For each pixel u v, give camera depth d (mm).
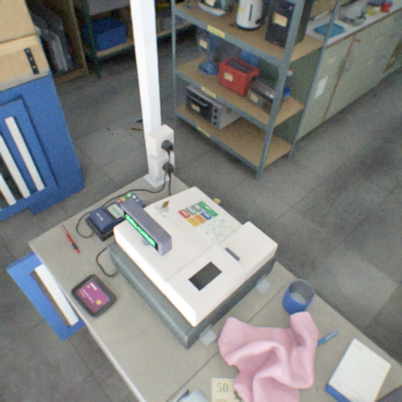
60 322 1566
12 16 1578
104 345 930
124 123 3015
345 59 2520
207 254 914
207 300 831
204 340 945
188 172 2656
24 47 1654
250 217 2397
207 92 2543
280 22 1922
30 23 1640
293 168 2733
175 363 907
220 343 913
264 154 2425
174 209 1040
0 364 1726
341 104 3082
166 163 1205
